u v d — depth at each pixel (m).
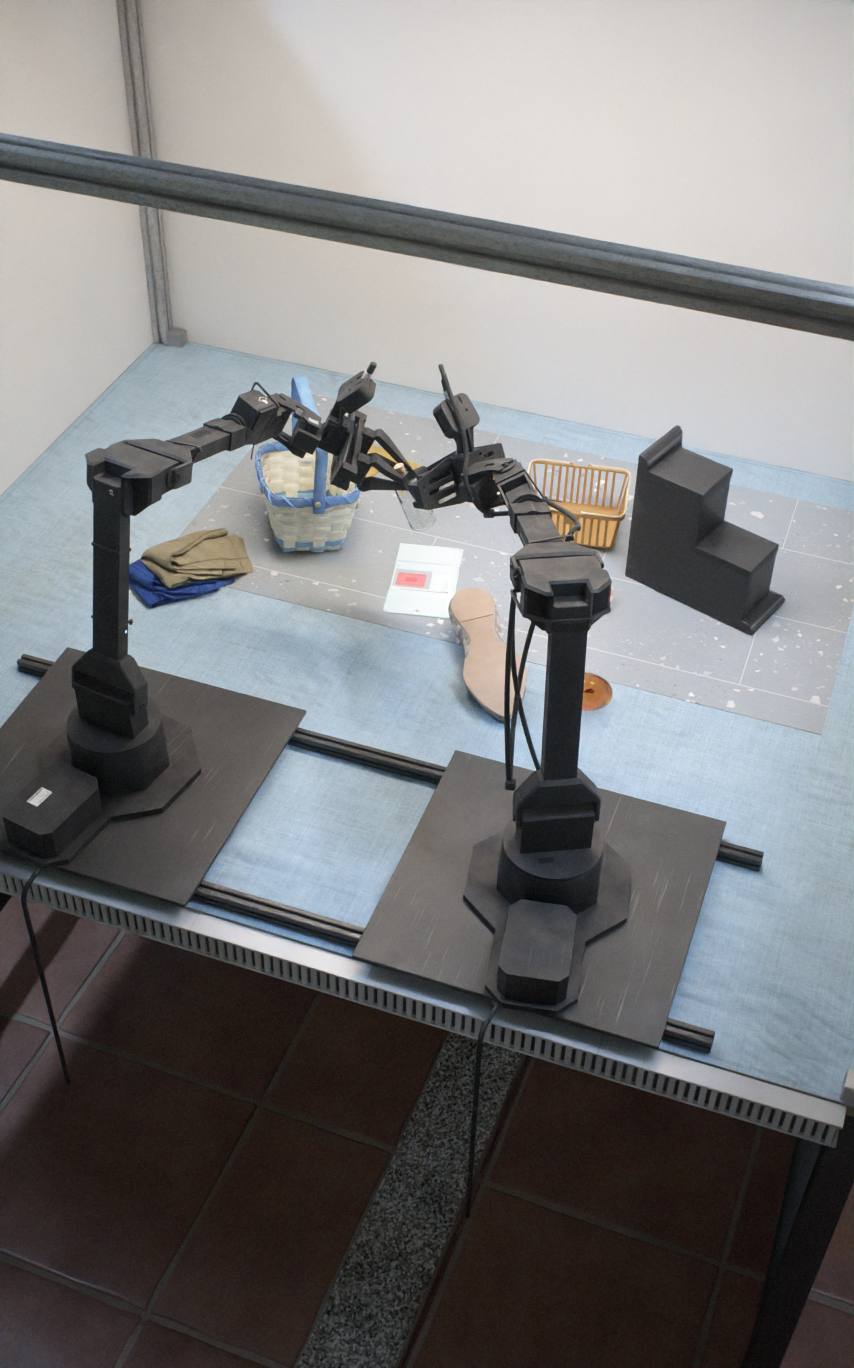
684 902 1.934
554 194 2.526
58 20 2.385
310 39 2.493
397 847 2.022
